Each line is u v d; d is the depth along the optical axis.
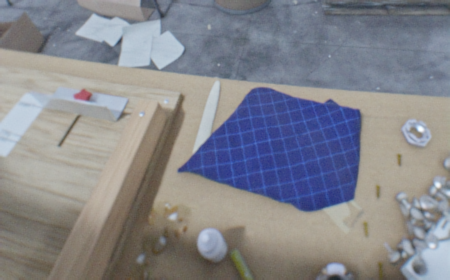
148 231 0.398
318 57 1.789
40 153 0.479
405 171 0.447
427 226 0.373
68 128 0.518
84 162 0.466
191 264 0.366
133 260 0.370
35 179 0.443
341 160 0.453
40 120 0.531
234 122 0.504
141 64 1.801
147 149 0.457
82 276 0.306
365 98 0.563
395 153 0.472
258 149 0.466
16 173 0.451
